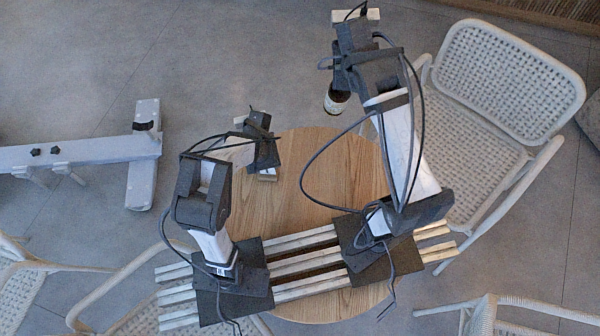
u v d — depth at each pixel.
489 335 0.968
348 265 1.071
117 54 2.499
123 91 2.372
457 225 1.447
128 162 2.163
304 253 1.141
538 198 1.942
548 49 2.320
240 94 2.312
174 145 2.192
